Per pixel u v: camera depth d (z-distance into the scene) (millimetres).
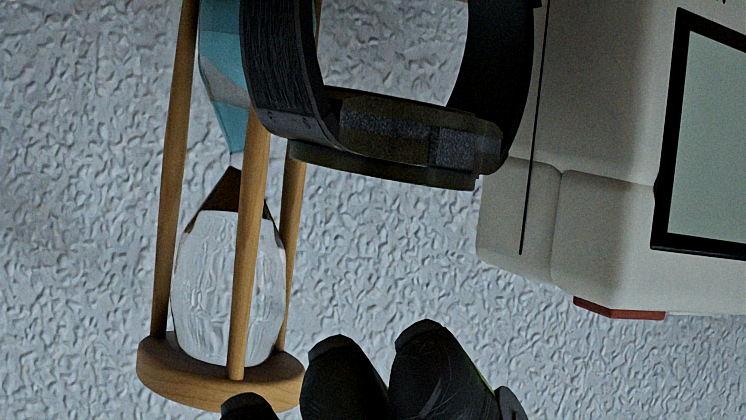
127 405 366
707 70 204
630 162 196
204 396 276
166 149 303
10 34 339
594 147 205
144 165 360
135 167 359
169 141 303
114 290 361
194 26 302
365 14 382
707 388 454
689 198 205
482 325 411
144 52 356
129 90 356
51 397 357
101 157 355
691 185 205
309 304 386
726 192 213
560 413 427
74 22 346
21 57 341
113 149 356
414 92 391
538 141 222
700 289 213
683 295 210
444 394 133
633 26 196
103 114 353
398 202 393
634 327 436
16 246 347
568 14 215
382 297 395
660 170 200
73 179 352
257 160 273
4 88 340
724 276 218
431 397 133
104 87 352
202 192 368
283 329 322
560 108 216
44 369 355
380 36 384
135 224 361
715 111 207
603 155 202
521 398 420
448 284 404
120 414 366
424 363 134
